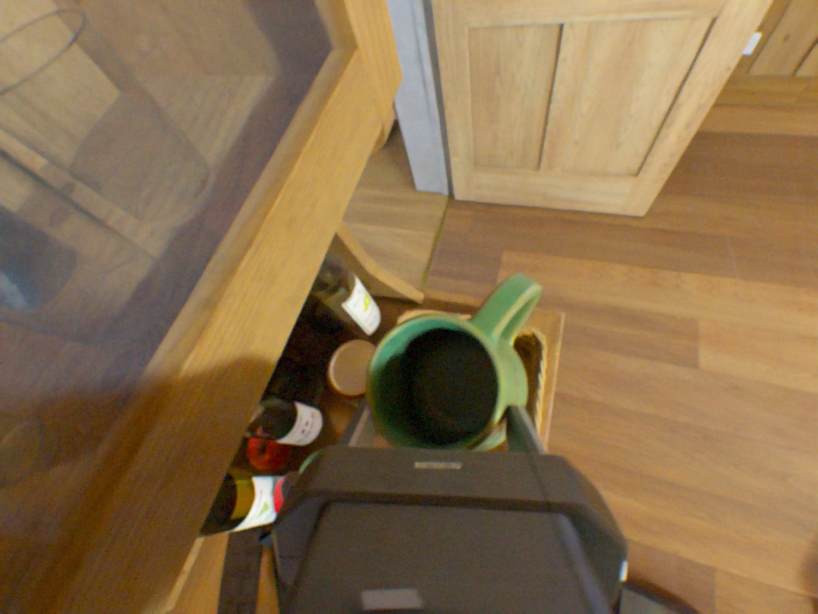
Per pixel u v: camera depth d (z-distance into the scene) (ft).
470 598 0.284
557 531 0.339
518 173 5.251
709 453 3.947
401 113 5.073
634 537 3.766
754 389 4.121
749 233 4.920
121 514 0.421
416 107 4.913
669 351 4.474
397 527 0.347
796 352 4.198
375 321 2.037
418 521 0.353
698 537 3.663
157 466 0.454
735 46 3.212
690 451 3.989
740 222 5.013
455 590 0.290
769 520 3.605
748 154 5.450
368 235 6.255
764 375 4.164
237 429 0.579
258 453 1.860
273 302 0.604
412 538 0.335
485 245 5.688
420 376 0.934
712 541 3.627
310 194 0.647
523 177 5.293
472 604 0.279
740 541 3.583
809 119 5.499
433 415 0.902
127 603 0.449
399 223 6.232
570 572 0.302
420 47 4.137
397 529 0.344
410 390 0.917
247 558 1.801
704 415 4.109
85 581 0.394
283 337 0.648
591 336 4.741
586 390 4.468
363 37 0.722
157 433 0.445
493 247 5.642
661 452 4.038
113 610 0.432
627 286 4.940
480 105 4.501
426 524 0.349
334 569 0.309
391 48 0.843
